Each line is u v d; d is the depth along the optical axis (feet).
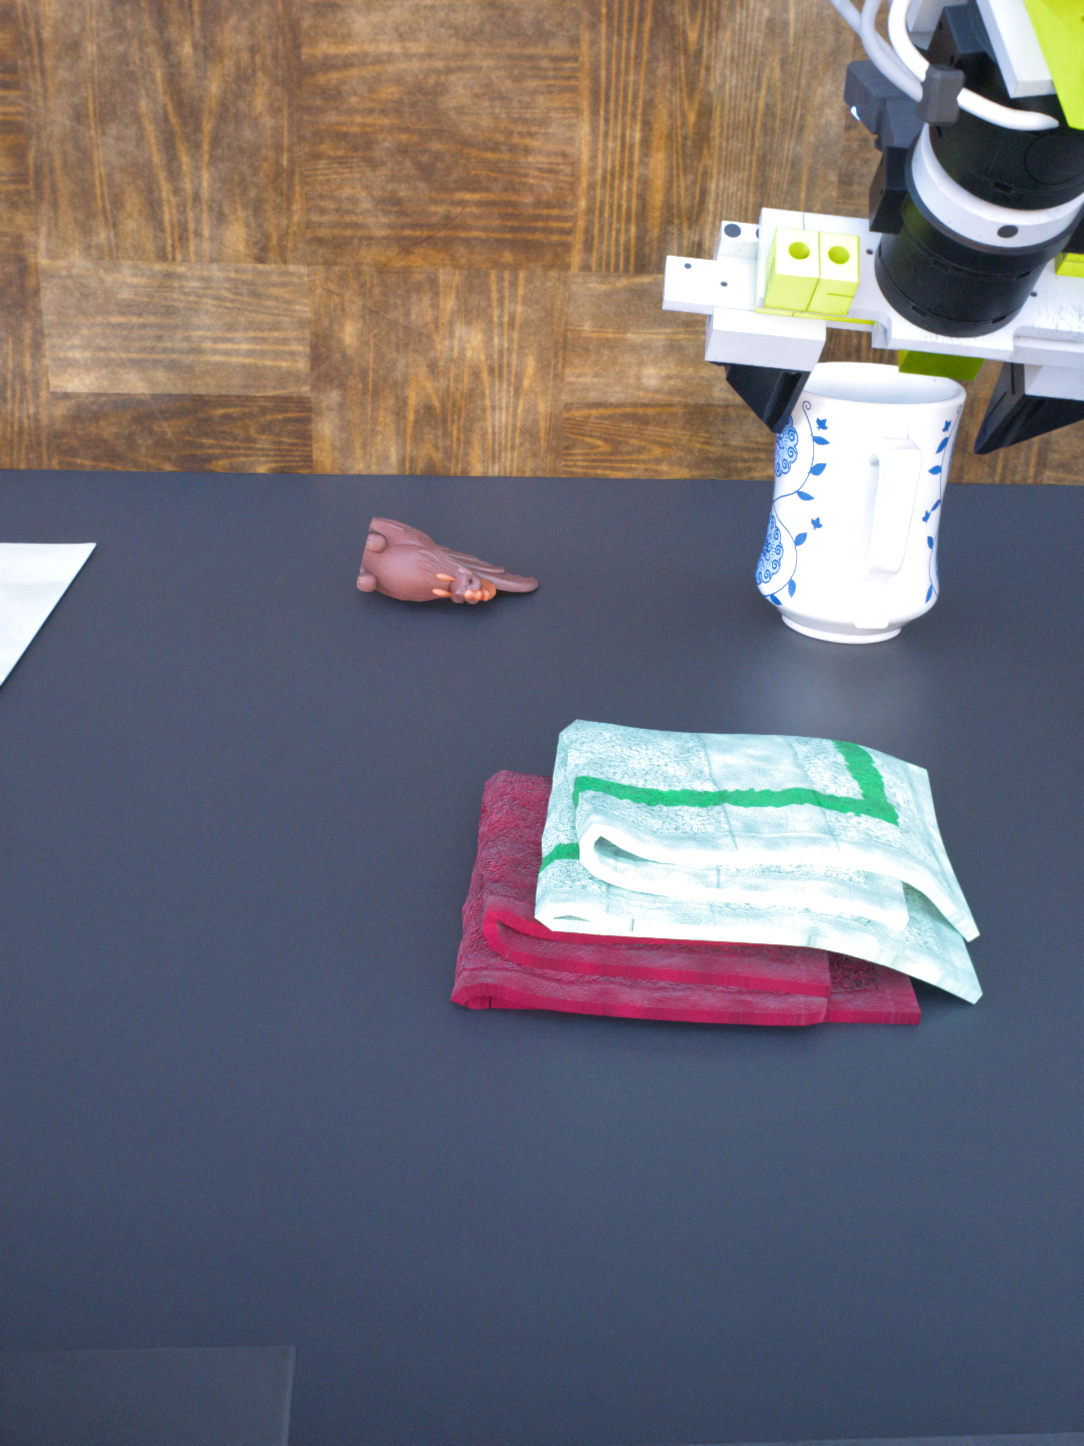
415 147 2.688
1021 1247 1.169
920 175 1.674
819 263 1.769
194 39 2.593
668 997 1.397
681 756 1.658
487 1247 1.150
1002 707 2.062
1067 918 1.592
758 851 1.482
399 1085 1.315
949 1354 1.074
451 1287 1.114
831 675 2.139
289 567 2.454
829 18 2.643
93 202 2.692
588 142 2.703
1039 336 1.851
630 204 2.752
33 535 2.549
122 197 2.691
